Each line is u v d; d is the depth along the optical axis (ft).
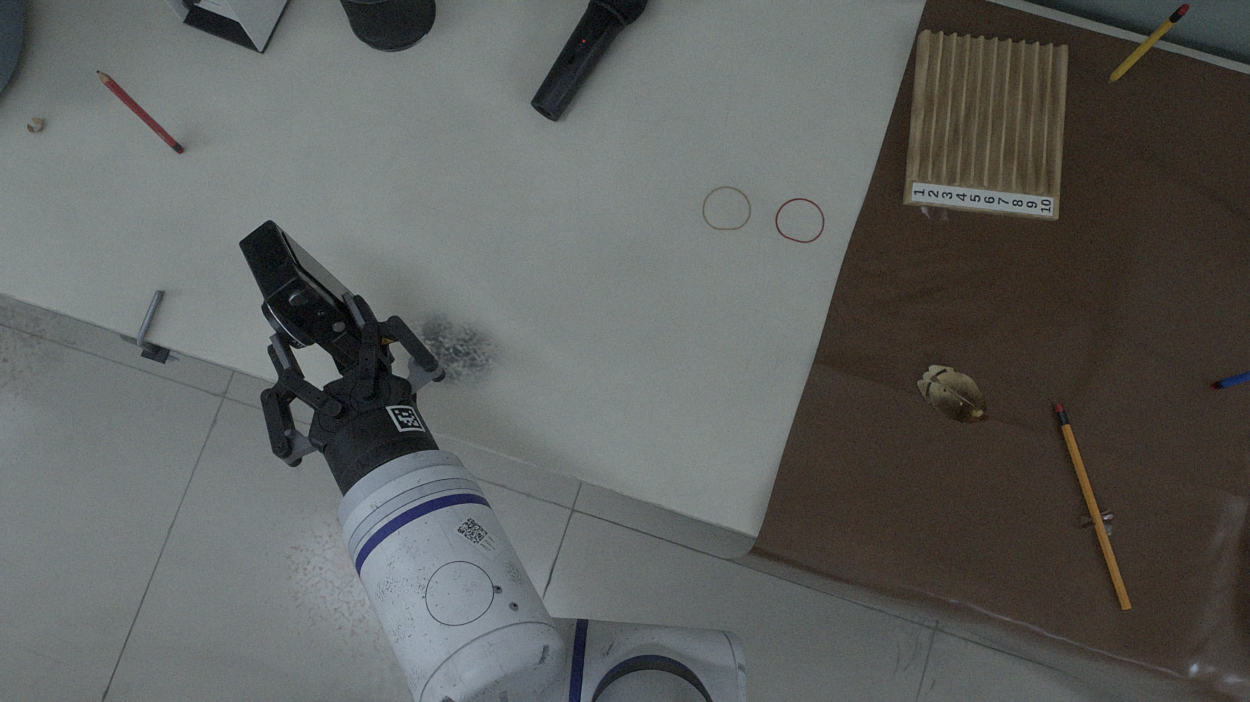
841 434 3.195
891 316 3.259
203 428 5.713
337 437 2.472
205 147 3.357
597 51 3.304
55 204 3.324
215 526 5.622
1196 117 3.369
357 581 5.571
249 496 5.649
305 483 5.661
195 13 3.411
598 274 3.285
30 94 3.388
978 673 5.491
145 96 3.386
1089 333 3.248
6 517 5.631
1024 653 3.719
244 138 3.362
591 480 3.173
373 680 5.485
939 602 3.123
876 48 3.415
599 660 2.527
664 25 3.429
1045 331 3.249
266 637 5.523
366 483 2.358
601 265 3.290
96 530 5.619
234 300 3.270
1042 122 3.329
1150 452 3.183
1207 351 3.239
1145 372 3.228
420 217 3.317
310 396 2.601
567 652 2.539
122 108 3.379
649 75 3.399
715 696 2.491
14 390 5.749
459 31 3.426
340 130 3.367
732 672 2.521
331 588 5.566
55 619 5.539
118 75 3.399
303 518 5.628
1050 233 3.304
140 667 5.497
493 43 3.418
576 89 3.316
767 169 3.344
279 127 3.368
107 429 5.712
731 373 3.231
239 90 3.390
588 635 2.581
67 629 5.530
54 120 3.372
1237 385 3.215
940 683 5.483
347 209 3.322
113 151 3.354
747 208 3.322
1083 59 3.404
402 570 2.241
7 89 3.390
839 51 3.413
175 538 5.611
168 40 3.420
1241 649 3.124
